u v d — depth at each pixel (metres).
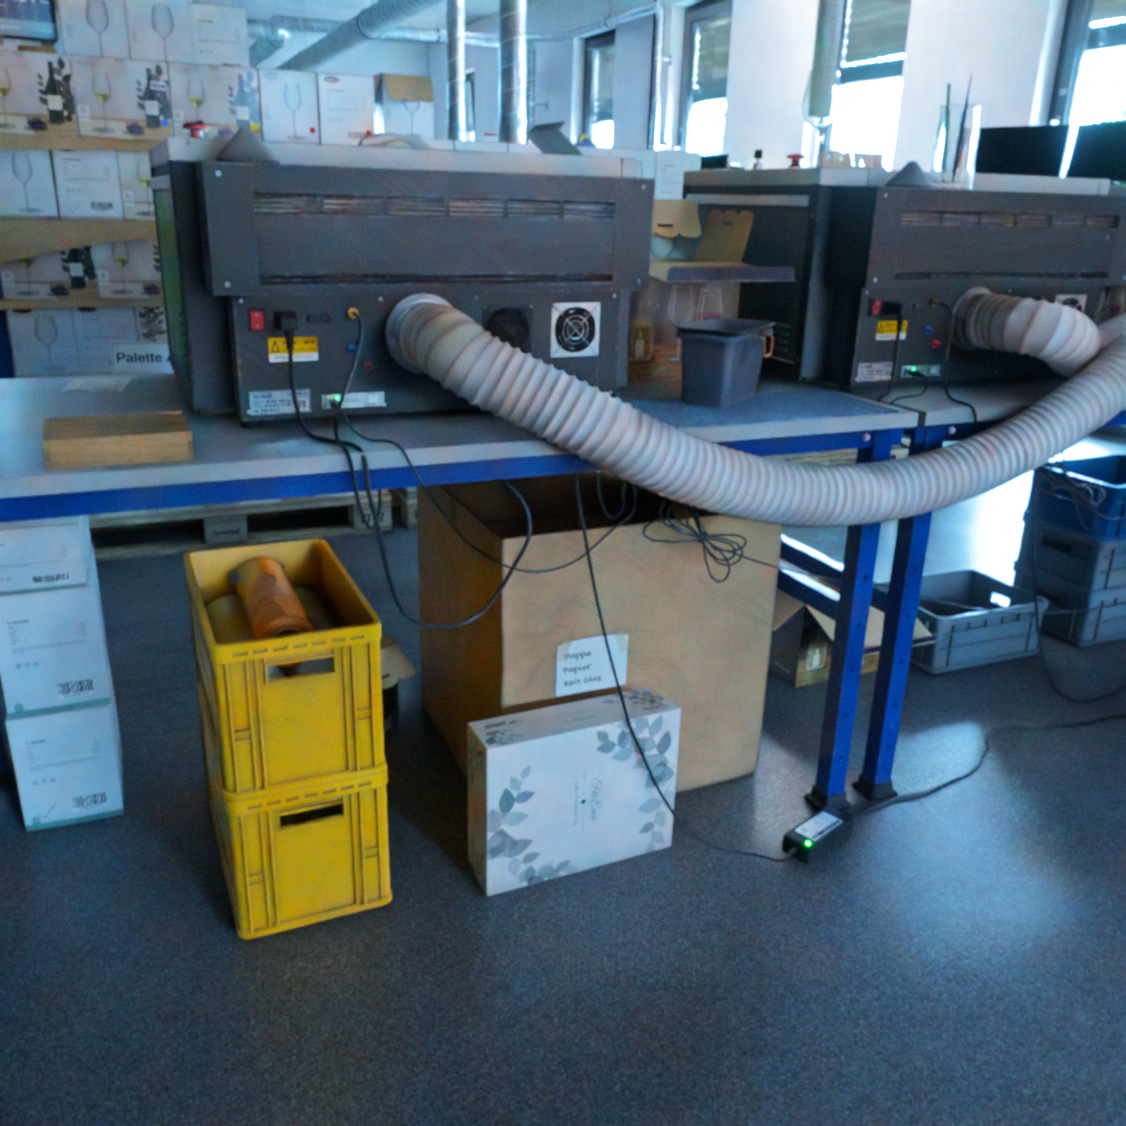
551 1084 1.457
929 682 2.730
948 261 1.969
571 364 1.768
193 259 1.549
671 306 2.082
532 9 12.489
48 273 3.123
